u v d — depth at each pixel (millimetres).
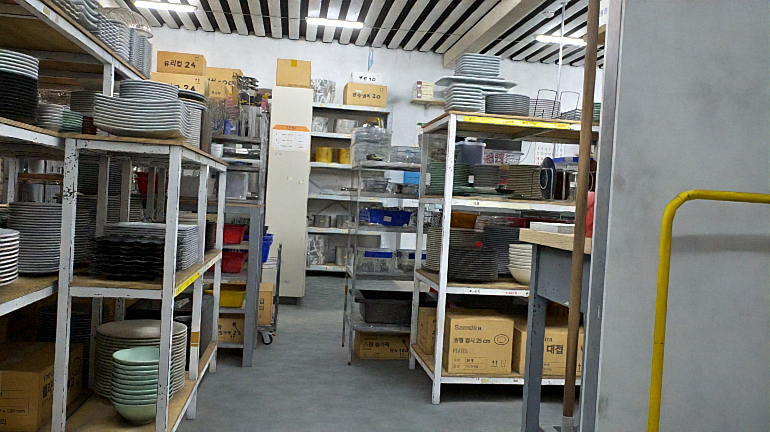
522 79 7996
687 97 1382
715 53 1388
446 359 2953
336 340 4096
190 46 7410
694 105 1385
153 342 2272
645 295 1380
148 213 3137
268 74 7546
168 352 1906
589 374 1417
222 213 3188
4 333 2394
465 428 2616
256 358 3532
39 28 1977
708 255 1399
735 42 1394
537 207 2950
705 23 1383
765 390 1428
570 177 3531
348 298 5852
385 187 7329
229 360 3457
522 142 8018
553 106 3331
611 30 1404
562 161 3874
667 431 1396
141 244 1940
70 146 1851
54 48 2261
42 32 2028
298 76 5339
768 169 1414
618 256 1369
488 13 6059
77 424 1988
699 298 1399
